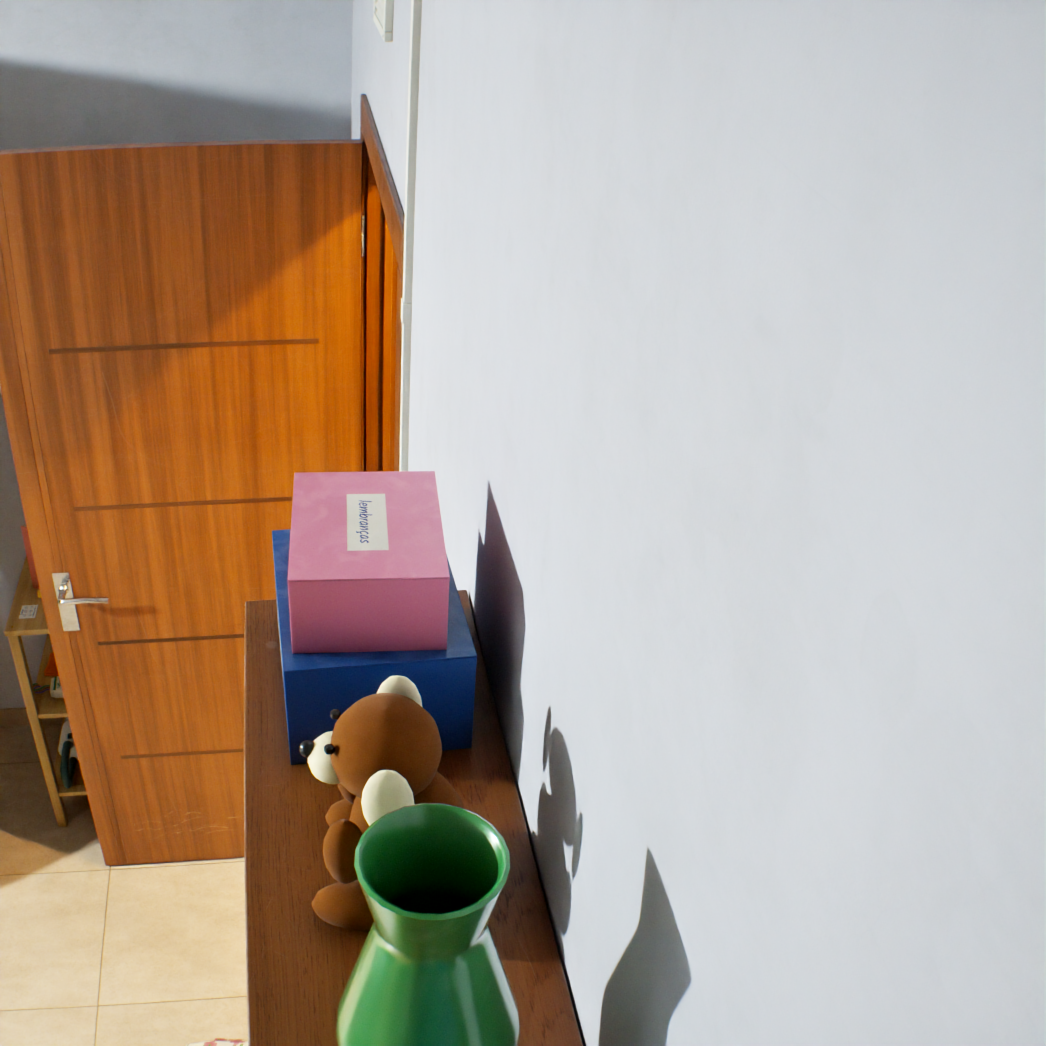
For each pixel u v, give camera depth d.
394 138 1.680
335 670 0.869
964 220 0.267
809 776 0.379
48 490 2.514
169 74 2.625
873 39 0.300
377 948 0.561
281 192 2.220
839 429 0.344
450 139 1.109
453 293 1.137
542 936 0.797
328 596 0.848
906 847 0.315
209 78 2.652
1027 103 0.236
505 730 0.968
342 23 2.635
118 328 2.321
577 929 0.737
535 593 0.814
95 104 2.630
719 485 0.448
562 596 0.730
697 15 0.431
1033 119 0.235
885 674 0.324
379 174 1.831
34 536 2.576
